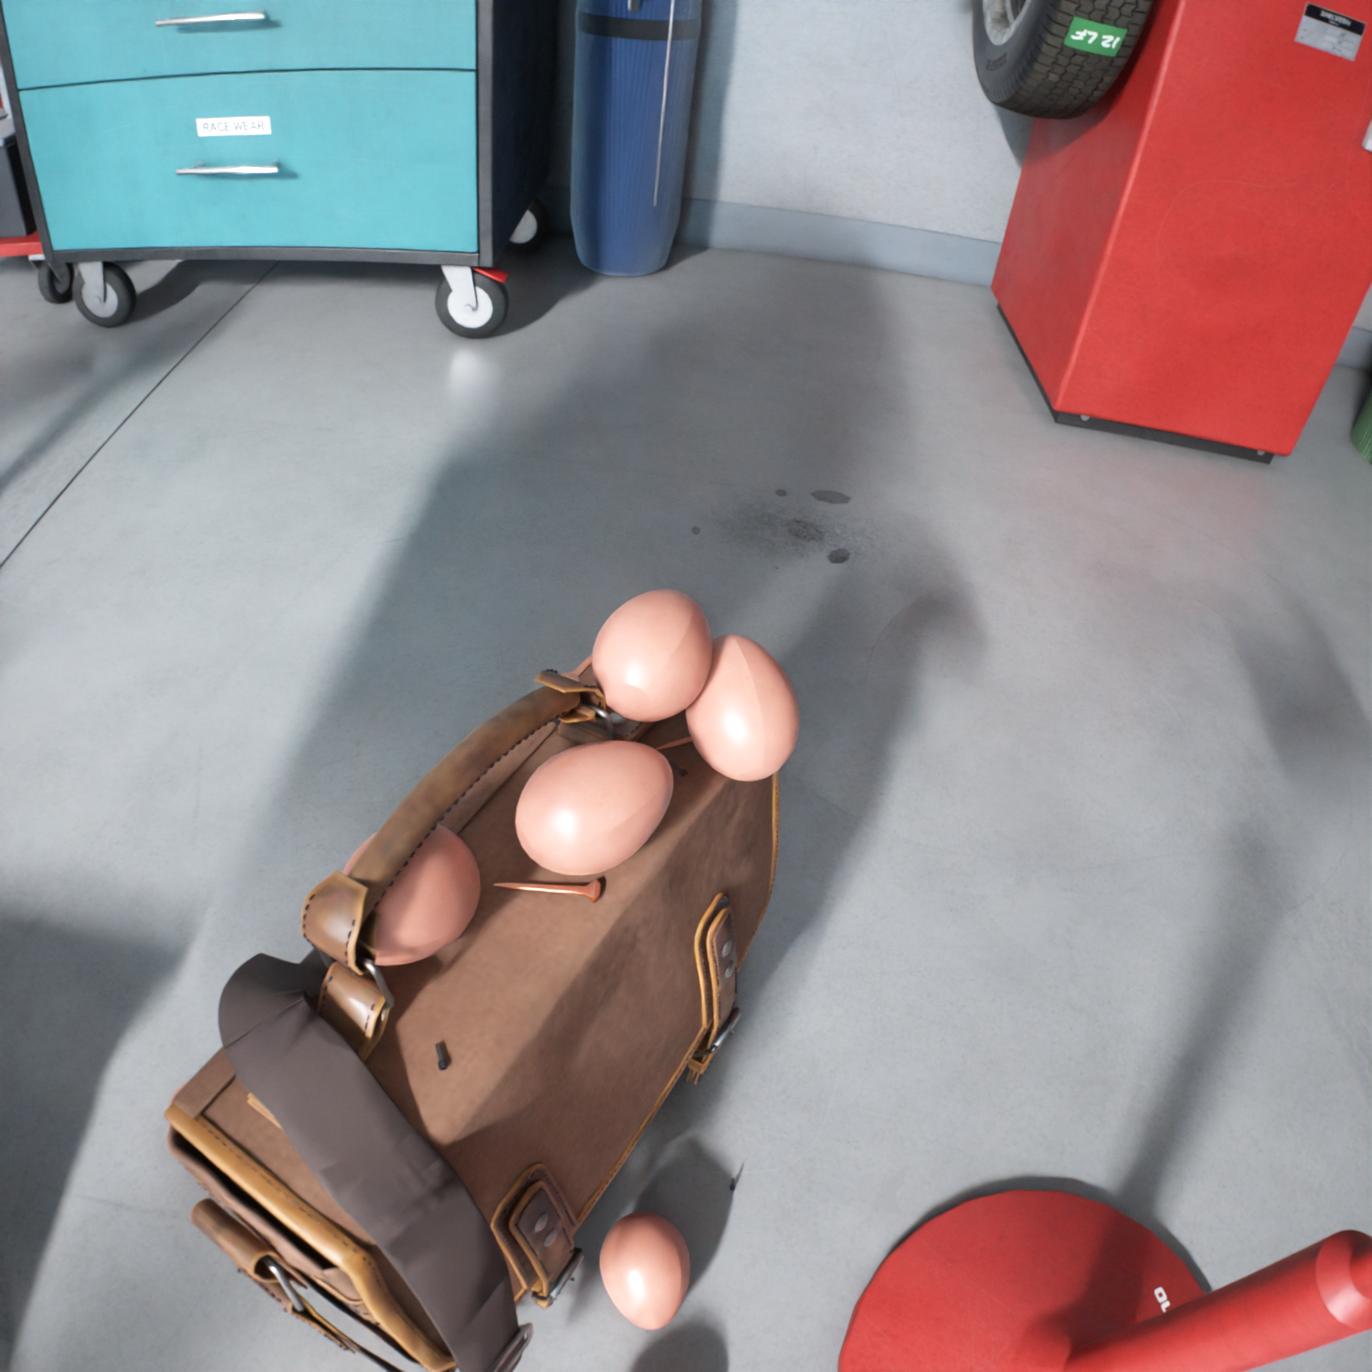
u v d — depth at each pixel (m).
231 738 0.911
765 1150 0.677
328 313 1.590
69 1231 0.574
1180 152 1.153
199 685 0.956
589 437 1.340
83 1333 0.527
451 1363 0.432
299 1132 0.358
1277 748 1.014
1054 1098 0.714
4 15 1.103
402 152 1.277
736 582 1.137
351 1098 0.368
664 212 1.679
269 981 0.403
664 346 1.564
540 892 0.458
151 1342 0.532
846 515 1.254
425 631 1.038
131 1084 0.660
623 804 0.434
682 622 0.475
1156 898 0.858
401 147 1.272
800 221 1.866
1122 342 1.370
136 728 0.908
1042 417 1.515
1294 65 1.037
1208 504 1.381
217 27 1.140
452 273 1.443
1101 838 0.906
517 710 0.437
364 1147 0.357
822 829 0.893
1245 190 1.174
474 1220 0.379
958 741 0.984
